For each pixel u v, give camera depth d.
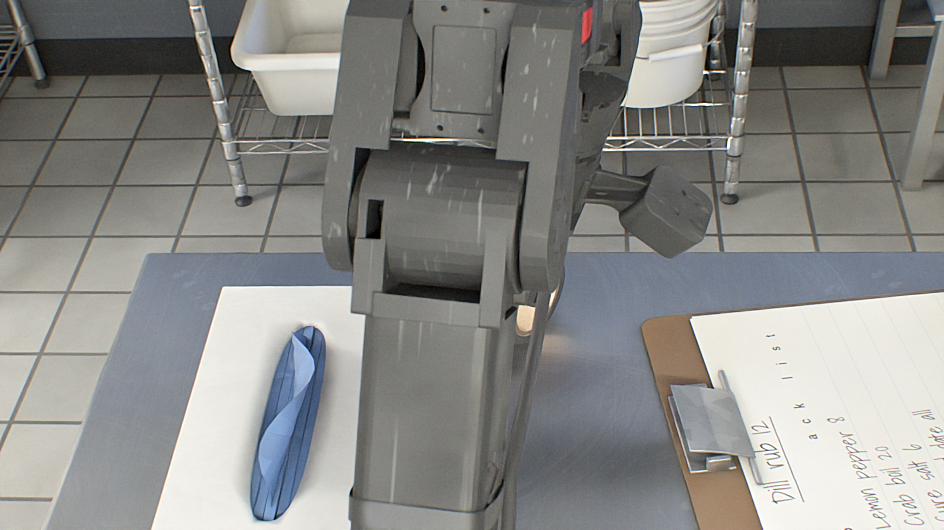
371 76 0.500
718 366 0.895
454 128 0.521
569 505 0.820
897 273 0.962
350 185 0.501
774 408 0.864
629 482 0.831
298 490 0.754
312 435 0.790
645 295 0.960
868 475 0.818
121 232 2.408
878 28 2.561
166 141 2.618
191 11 2.147
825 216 2.329
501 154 0.490
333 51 2.536
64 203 2.484
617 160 2.487
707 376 0.891
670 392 0.882
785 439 0.844
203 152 2.582
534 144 0.487
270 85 2.316
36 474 1.983
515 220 0.487
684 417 0.841
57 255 2.369
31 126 2.684
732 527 0.796
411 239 0.497
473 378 0.506
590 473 0.838
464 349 0.504
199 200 2.467
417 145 0.514
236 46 2.285
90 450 0.877
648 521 0.807
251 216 2.422
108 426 0.892
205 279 1.001
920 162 2.319
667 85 2.308
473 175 0.495
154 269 1.013
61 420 2.063
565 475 0.838
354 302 0.505
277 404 0.812
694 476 0.827
